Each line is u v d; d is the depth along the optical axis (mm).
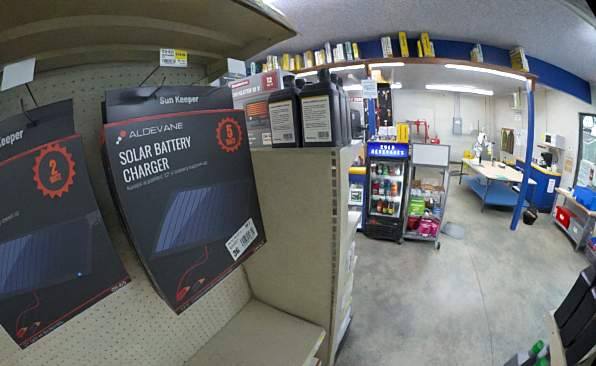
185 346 492
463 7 813
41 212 130
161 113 339
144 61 344
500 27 772
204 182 426
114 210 343
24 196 99
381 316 1352
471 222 2339
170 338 450
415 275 1712
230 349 560
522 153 2884
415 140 6504
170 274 344
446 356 782
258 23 314
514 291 937
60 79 168
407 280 1677
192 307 544
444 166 1876
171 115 336
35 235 115
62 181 169
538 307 571
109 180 287
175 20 240
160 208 332
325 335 697
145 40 265
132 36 228
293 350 563
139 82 355
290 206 557
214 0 203
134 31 202
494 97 4103
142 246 294
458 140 5573
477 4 662
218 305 651
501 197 2422
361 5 1296
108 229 327
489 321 846
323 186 485
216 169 455
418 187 2129
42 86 130
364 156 2313
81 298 177
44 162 134
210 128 428
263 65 2902
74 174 189
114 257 256
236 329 655
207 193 435
